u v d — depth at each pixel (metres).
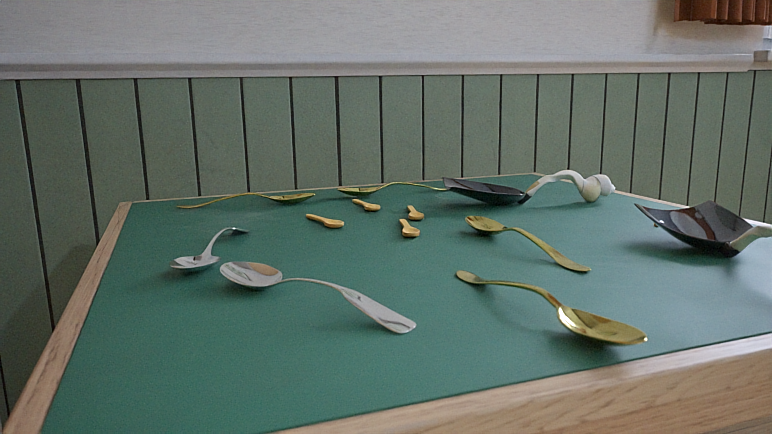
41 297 1.145
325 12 1.222
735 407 0.378
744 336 0.398
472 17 1.330
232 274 0.522
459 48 1.334
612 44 1.463
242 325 0.432
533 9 1.375
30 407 0.325
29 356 1.158
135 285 0.527
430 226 0.731
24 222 1.110
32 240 1.121
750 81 1.623
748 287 0.492
